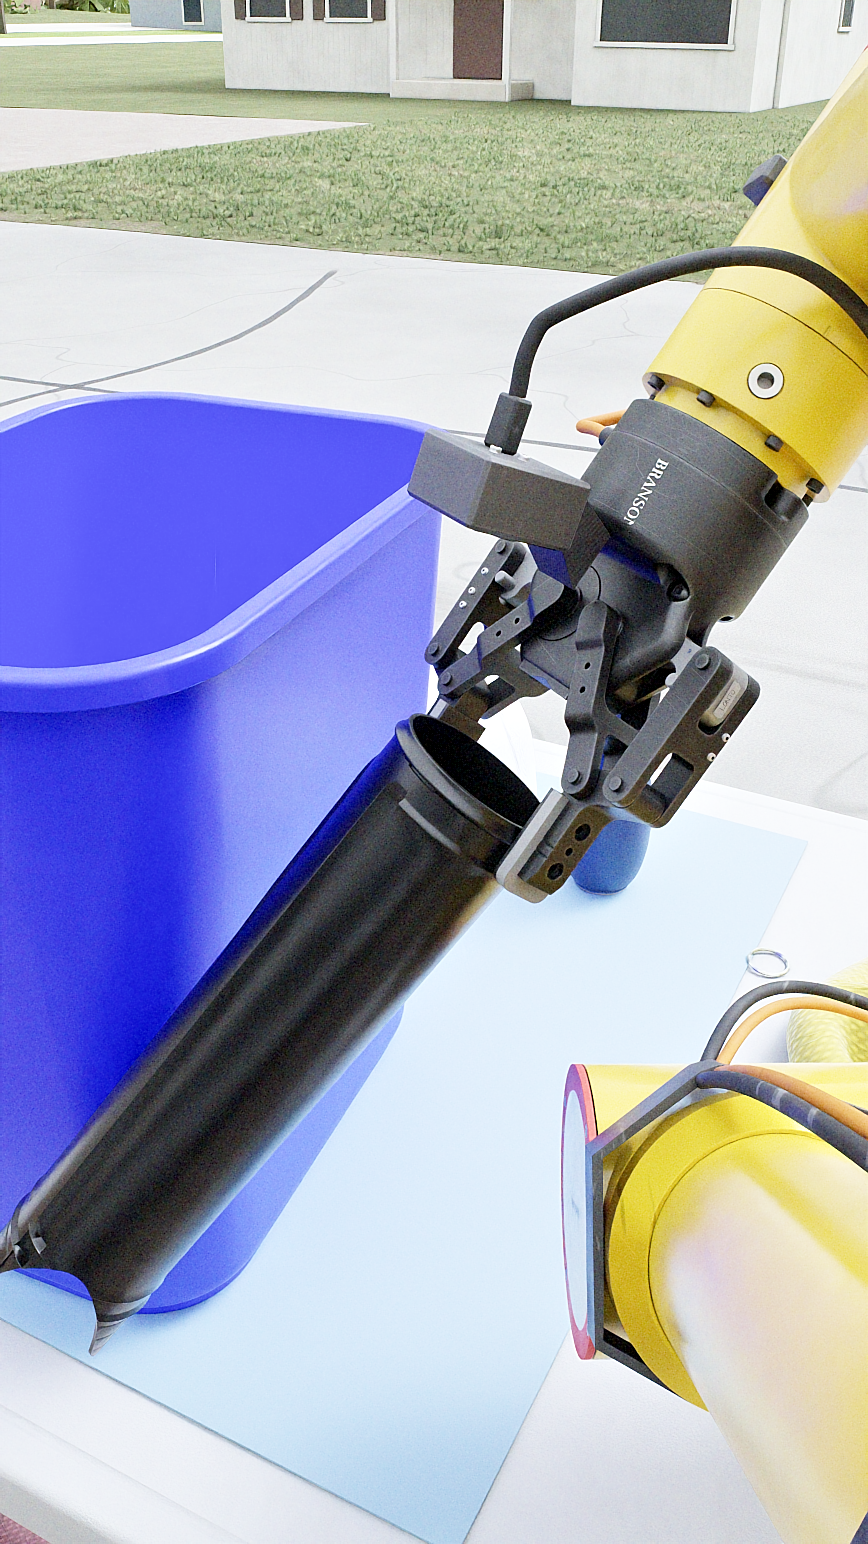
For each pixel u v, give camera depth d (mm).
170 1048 492
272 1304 673
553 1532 573
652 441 438
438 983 896
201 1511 580
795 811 1096
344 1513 580
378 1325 662
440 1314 668
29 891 506
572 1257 549
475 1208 728
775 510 443
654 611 443
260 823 558
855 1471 244
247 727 524
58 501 754
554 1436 613
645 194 10752
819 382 425
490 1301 675
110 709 461
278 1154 678
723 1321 346
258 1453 602
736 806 1102
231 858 540
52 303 6723
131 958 525
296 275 7448
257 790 547
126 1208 498
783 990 573
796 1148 424
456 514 407
